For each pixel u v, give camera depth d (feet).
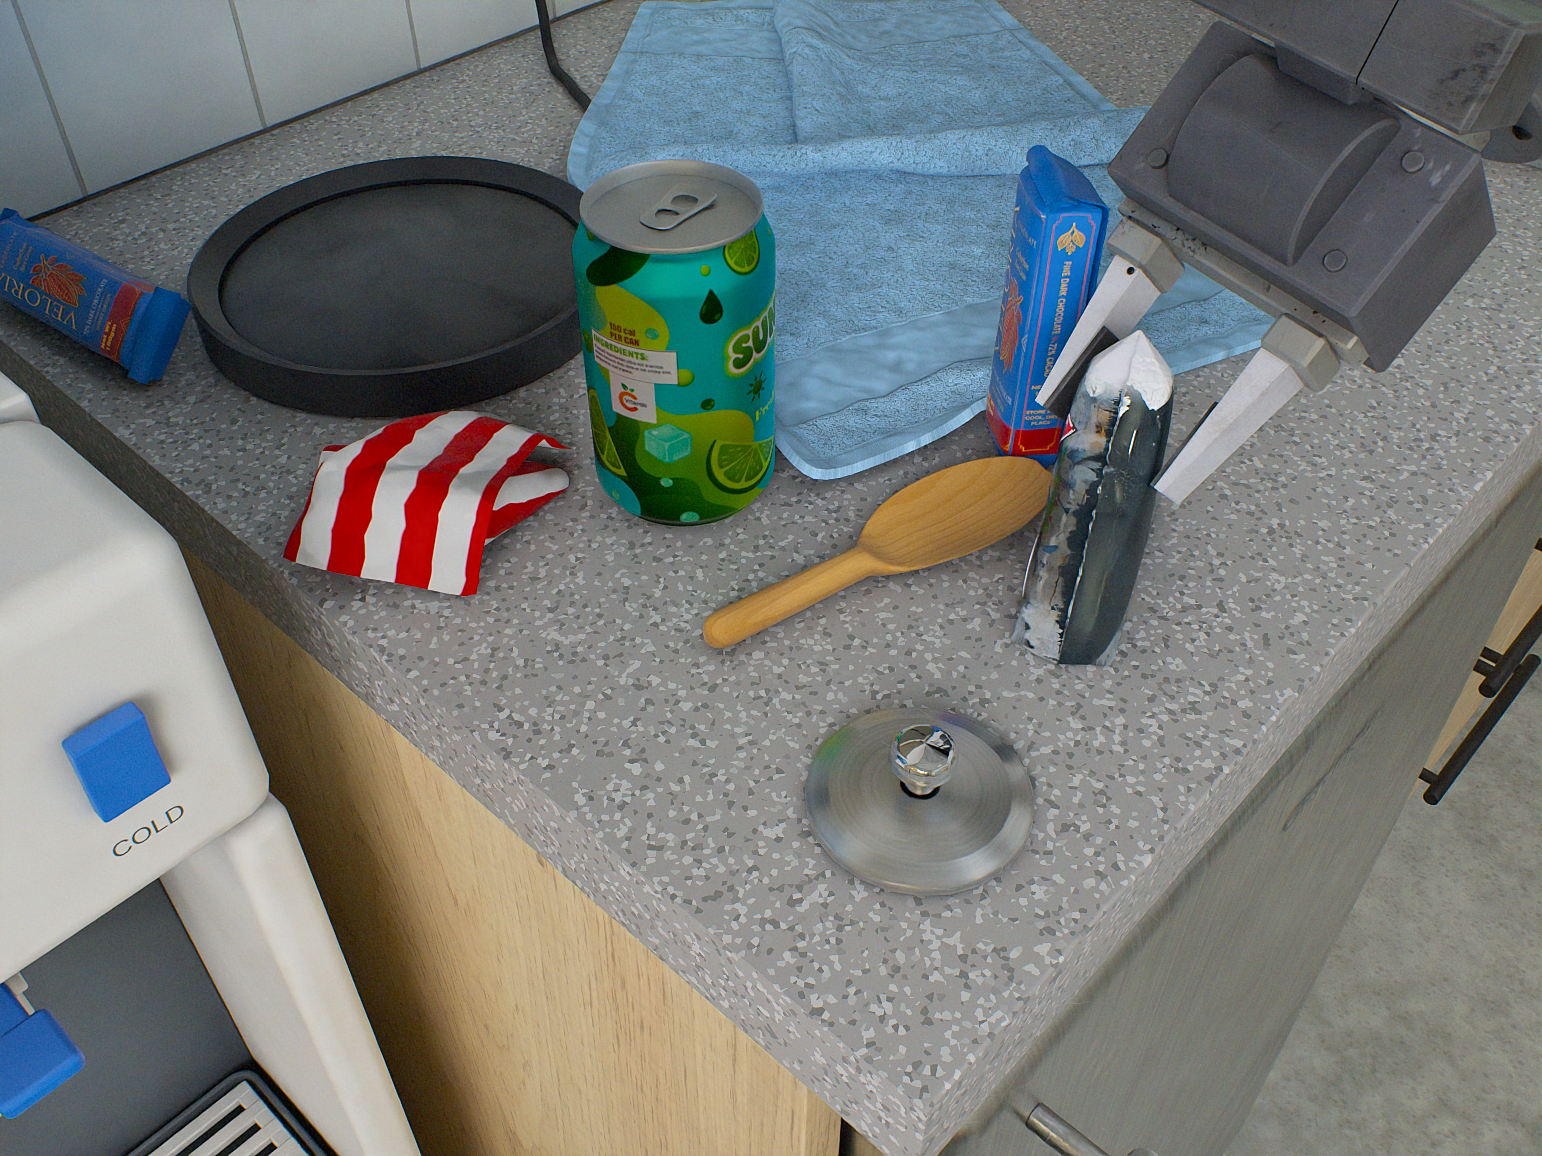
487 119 2.455
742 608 1.512
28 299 1.922
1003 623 1.552
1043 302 1.574
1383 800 2.624
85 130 2.196
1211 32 1.402
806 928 1.271
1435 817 5.006
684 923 1.302
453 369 1.793
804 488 1.722
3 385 1.320
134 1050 2.019
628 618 1.559
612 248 1.432
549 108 2.486
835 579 1.556
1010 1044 1.255
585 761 1.411
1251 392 1.394
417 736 1.572
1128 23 2.756
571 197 2.117
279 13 2.341
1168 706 1.464
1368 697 1.860
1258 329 1.950
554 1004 1.743
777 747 1.424
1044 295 1.569
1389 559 1.627
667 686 1.485
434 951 2.037
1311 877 2.356
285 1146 2.117
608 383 1.542
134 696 1.216
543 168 2.324
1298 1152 4.125
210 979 2.070
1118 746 1.425
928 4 2.789
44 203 2.203
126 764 1.222
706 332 1.470
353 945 2.424
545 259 2.013
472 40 2.649
